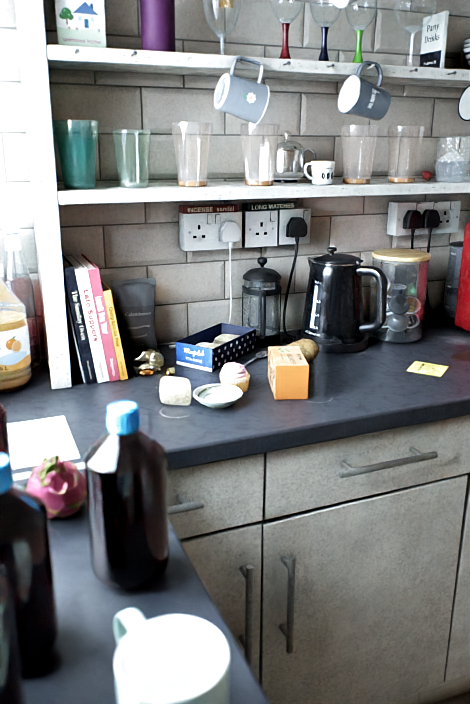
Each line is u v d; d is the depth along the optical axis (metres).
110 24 1.376
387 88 1.667
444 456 1.355
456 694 1.722
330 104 1.619
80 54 1.173
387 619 1.431
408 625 1.464
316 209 1.688
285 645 1.334
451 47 1.704
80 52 1.172
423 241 1.847
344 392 1.330
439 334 1.734
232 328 1.610
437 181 1.629
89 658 0.645
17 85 1.342
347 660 1.419
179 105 1.478
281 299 1.723
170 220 1.549
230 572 1.225
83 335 1.326
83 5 1.188
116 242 1.512
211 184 1.455
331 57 1.586
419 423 1.276
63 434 1.131
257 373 1.434
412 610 1.454
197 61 1.255
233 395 1.280
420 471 1.341
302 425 1.175
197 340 1.544
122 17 1.381
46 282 1.264
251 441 1.134
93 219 1.477
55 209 1.232
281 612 1.304
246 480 1.179
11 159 1.376
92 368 1.354
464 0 1.681
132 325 1.502
